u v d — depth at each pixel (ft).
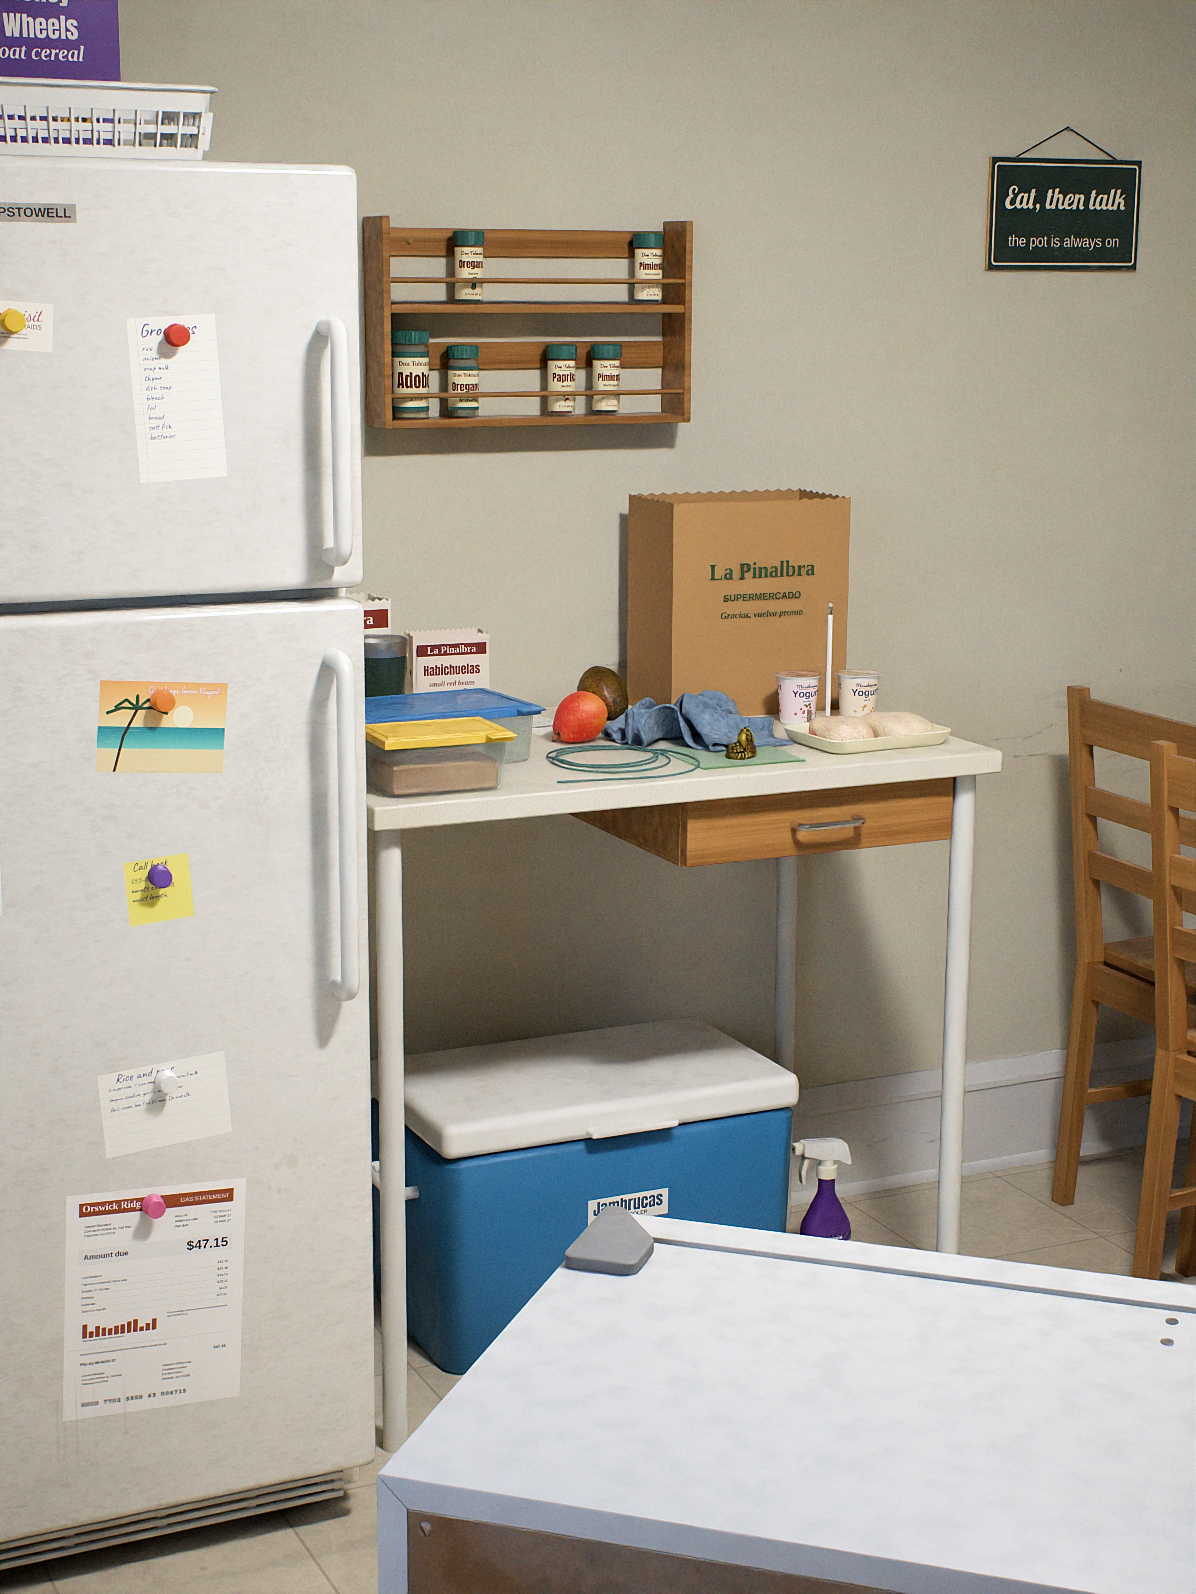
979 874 14.117
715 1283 5.800
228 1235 9.774
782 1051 13.447
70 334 8.847
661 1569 4.720
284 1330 9.958
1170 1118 12.183
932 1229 13.580
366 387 11.993
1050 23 13.253
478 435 12.305
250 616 9.331
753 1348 5.451
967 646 13.786
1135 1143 14.894
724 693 12.348
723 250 12.685
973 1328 5.563
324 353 9.258
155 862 9.354
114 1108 9.470
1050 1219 13.736
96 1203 9.513
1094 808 13.388
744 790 10.986
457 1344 11.708
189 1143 9.630
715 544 12.173
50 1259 9.477
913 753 11.472
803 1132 13.883
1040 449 13.744
